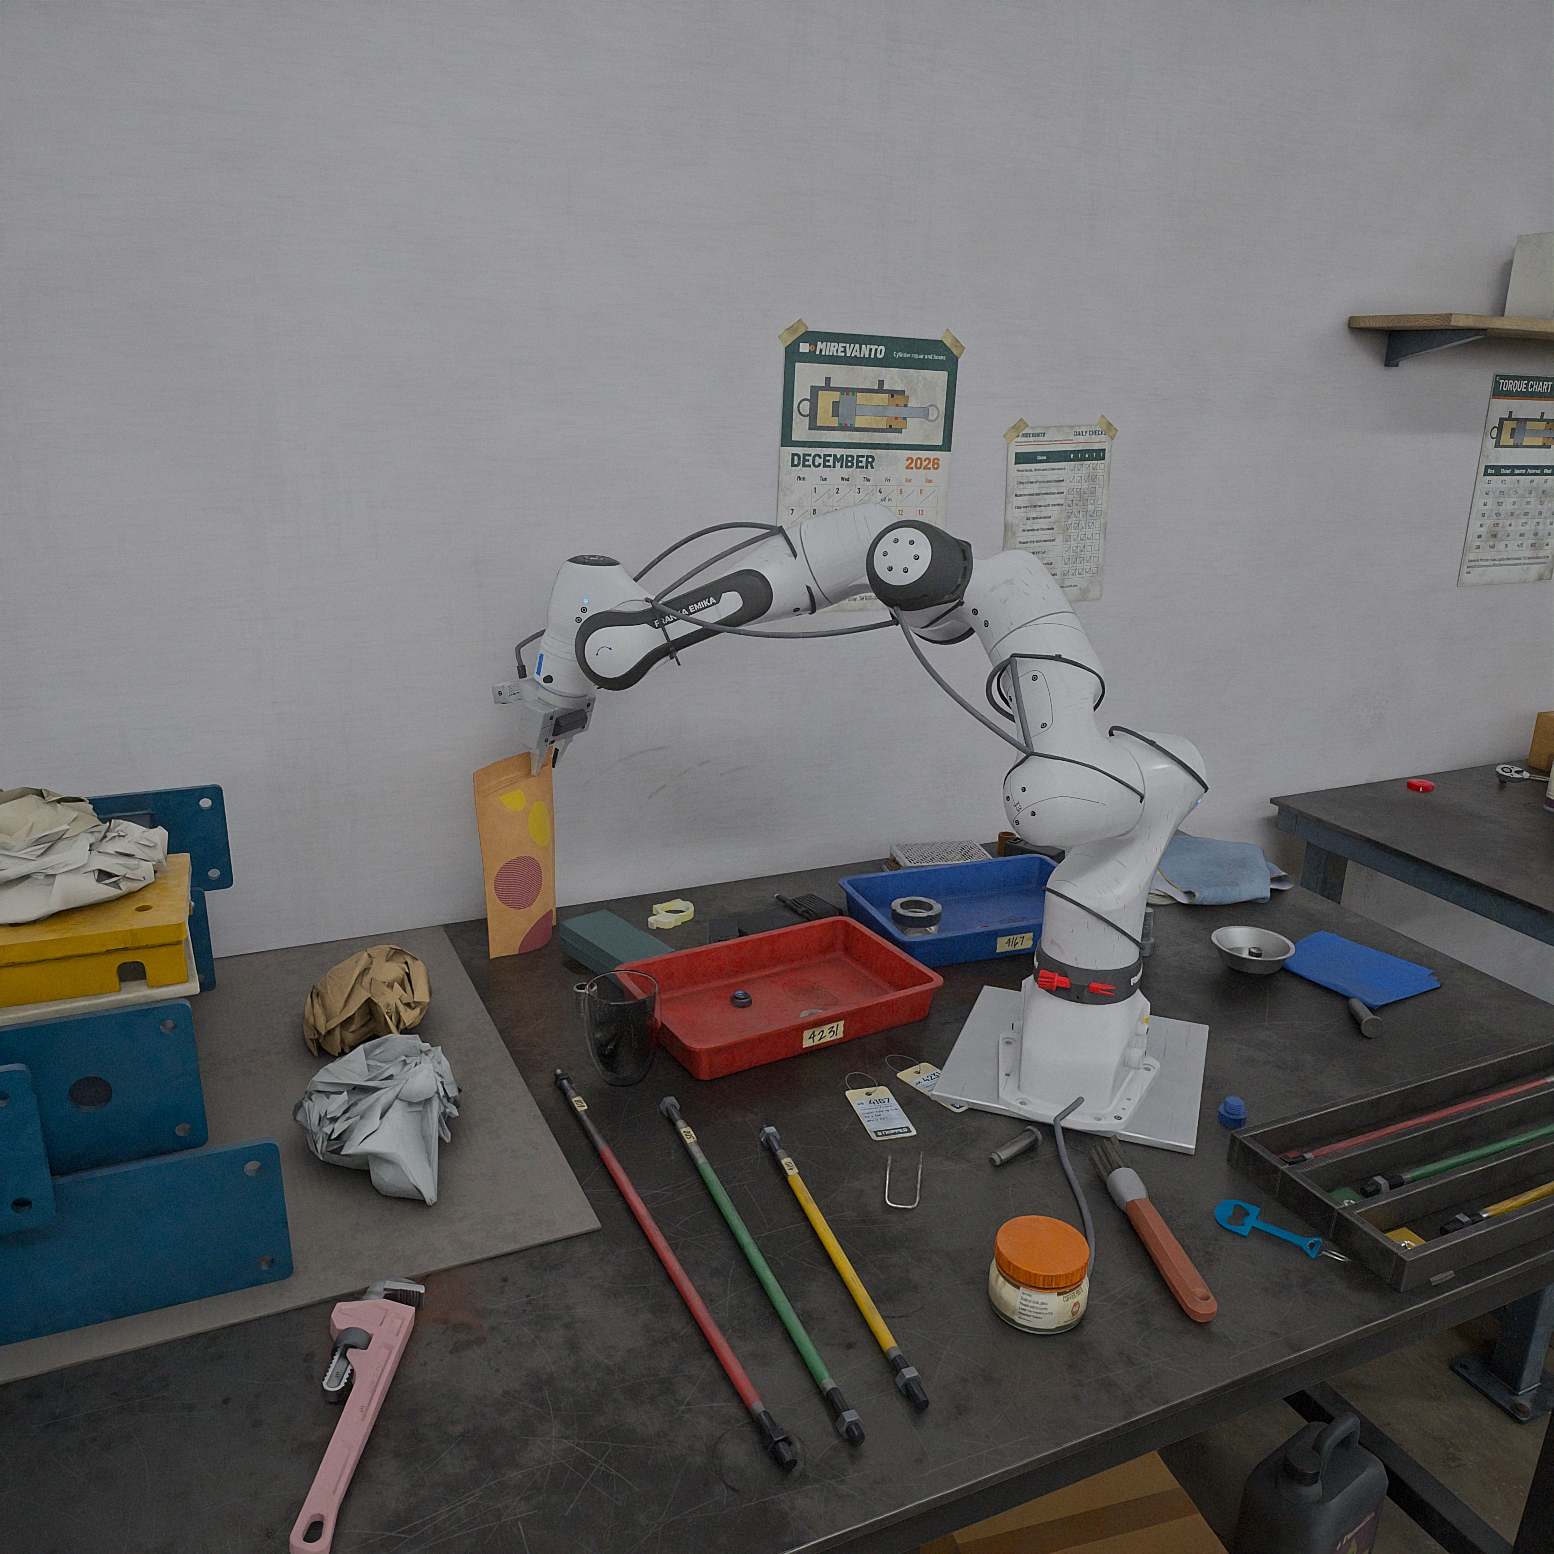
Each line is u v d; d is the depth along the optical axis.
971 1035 1.537
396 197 1.596
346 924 1.842
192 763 1.690
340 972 1.497
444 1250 1.151
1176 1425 1.029
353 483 1.674
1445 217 2.319
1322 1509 1.696
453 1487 0.908
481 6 1.573
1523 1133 1.373
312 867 1.797
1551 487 2.646
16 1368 0.997
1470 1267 1.160
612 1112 1.381
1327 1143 1.350
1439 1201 1.235
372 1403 0.956
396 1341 1.017
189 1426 0.953
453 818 1.863
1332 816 2.387
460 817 1.867
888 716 2.126
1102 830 1.334
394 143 1.578
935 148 1.874
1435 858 2.183
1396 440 2.426
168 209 1.498
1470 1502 1.975
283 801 1.754
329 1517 0.862
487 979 1.675
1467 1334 2.336
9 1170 0.968
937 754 2.189
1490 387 2.492
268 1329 1.054
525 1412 0.977
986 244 1.953
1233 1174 1.294
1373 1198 1.200
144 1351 1.025
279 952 1.728
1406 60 2.182
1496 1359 2.212
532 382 1.732
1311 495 2.376
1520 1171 1.282
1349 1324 1.087
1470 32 2.222
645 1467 0.930
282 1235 1.095
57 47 1.407
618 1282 1.122
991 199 1.934
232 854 1.746
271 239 1.552
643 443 1.820
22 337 1.474
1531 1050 1.479
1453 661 2.676
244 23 1.475
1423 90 2.215
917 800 2.200
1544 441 2.597
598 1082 1.439
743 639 1.975
